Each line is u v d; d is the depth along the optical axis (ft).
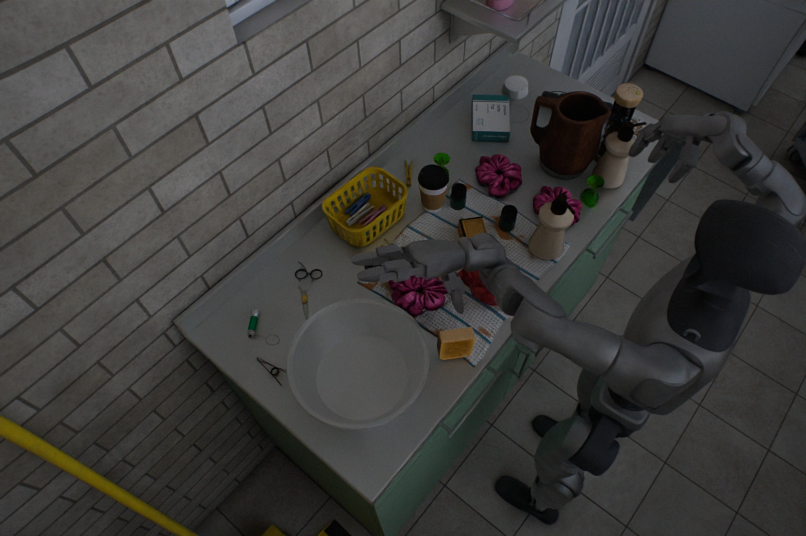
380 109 4.116
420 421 3.418
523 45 5.403
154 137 2.727
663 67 9.213
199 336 3.708
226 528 5.687
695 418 6.313
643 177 4.470
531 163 4.524
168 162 2.880
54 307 2.804
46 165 2.364
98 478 3.339
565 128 4.025
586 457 3.848
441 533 5.682
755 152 3.281
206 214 3.310
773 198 3.347
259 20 2.939
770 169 3.295
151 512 3.825
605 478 5.970
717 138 3.396
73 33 2.156
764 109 8.971
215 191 3.263
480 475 5.982
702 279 2.516
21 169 2.289
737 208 2.399
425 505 5.822
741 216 2.360
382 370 3.575
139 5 2.297
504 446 6.143
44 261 2.613
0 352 2.696
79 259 2.769
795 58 9.654
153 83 2.556
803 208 3.305
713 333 2.726
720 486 5.922
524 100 4.909
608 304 7.076
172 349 3.764
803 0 7.341
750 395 6.453
